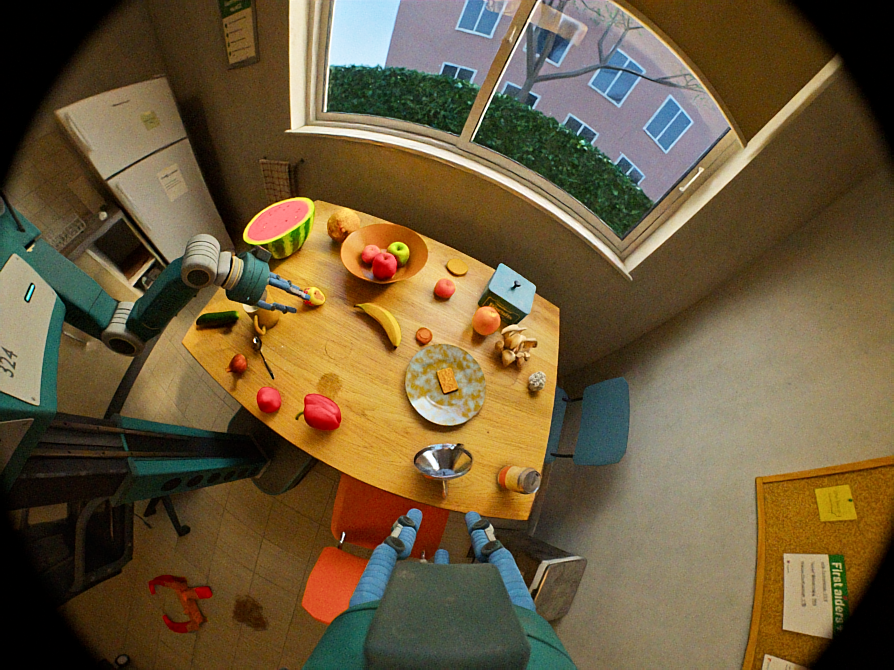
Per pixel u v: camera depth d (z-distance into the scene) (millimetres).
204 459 255
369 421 444
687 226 405
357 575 320
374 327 543
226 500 518
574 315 1062
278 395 364
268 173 644
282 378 404
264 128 439
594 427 764
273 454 626
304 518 699
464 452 445
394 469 416
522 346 619
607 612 262
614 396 747
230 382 335
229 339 370
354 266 564
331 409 372
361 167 685
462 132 564
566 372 1546
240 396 337
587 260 773
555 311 820
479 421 529
